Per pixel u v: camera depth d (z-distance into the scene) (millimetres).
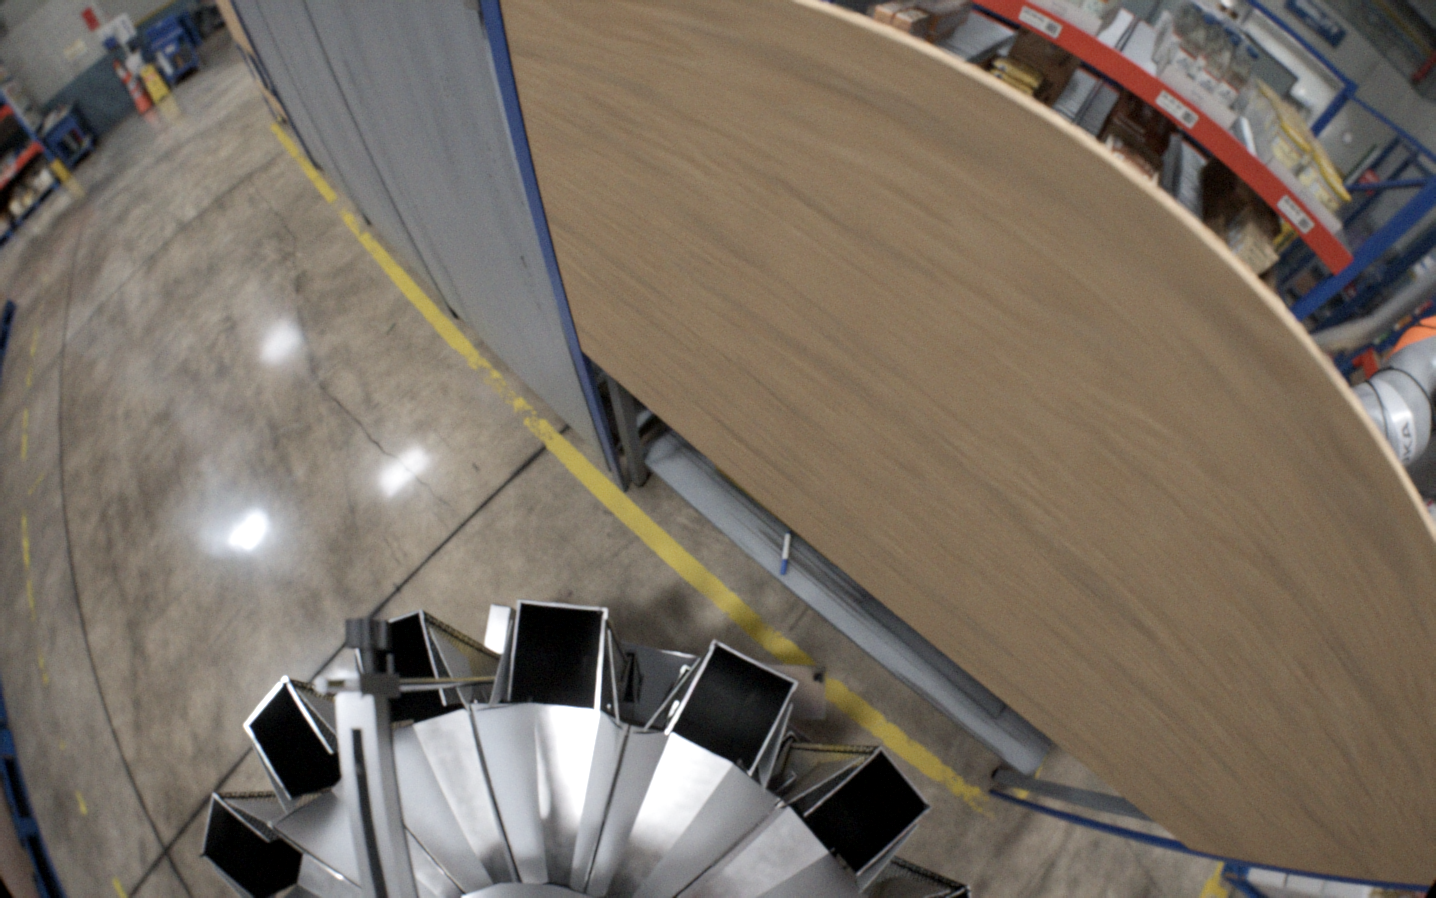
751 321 477
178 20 4613
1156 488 258
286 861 394
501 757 456
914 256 295
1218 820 402
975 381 329
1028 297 254
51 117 2332
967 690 1277
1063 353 259
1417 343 251
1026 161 200
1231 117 894
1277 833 300
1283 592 203
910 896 404
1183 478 237
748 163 333
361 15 574
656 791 501
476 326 1698
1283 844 297
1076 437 290
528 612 550
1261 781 294
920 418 401
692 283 501
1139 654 365
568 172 503
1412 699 115
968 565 498
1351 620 158
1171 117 1052
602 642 510
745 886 452
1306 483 163
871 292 344
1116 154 1323
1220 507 222
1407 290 80
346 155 1467
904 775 462
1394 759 131
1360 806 170
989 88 186
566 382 1267
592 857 421
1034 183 205
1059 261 224
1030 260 237
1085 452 291
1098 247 201
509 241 842
